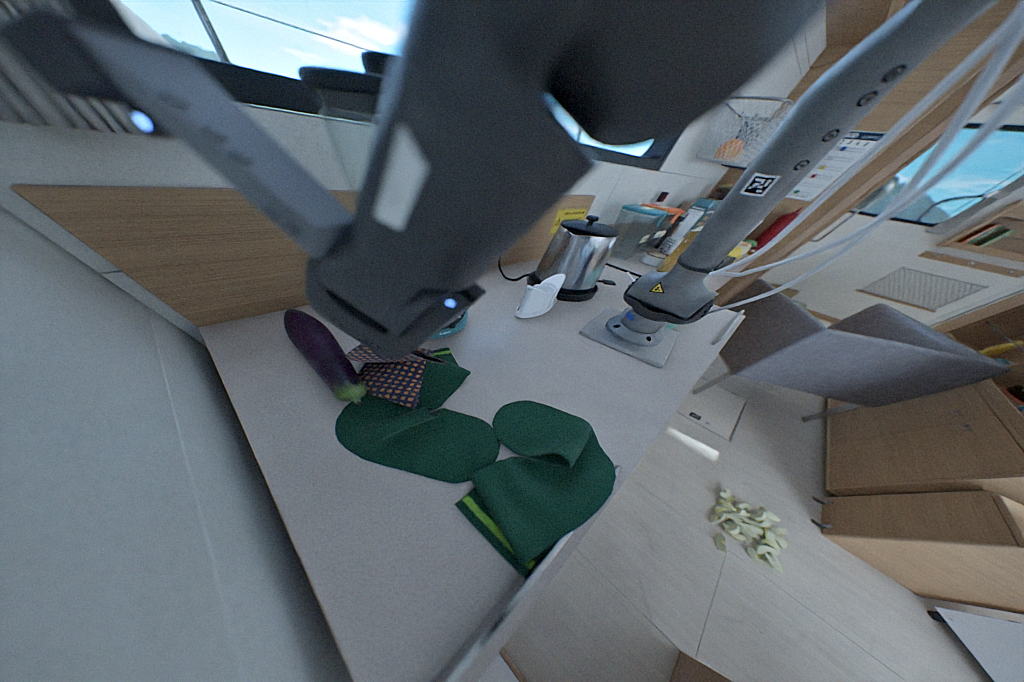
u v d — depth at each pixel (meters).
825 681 0.695
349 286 0.123
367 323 0.158
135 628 0.100
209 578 0.139
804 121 0.176
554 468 0.255
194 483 0.177
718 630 0.746
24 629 0.078
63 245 0.244
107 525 0.116
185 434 0.206
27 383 0.130
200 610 0.124
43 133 0.200
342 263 0.113
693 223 1.029
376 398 0.293
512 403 0.313
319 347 0.299
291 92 0.257
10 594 0.081
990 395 0.969
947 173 0.134
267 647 0.139
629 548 0.878
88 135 0.212
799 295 2.770
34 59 0.077
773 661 0.711
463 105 0.055
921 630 0.806
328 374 0.271
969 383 1.009
